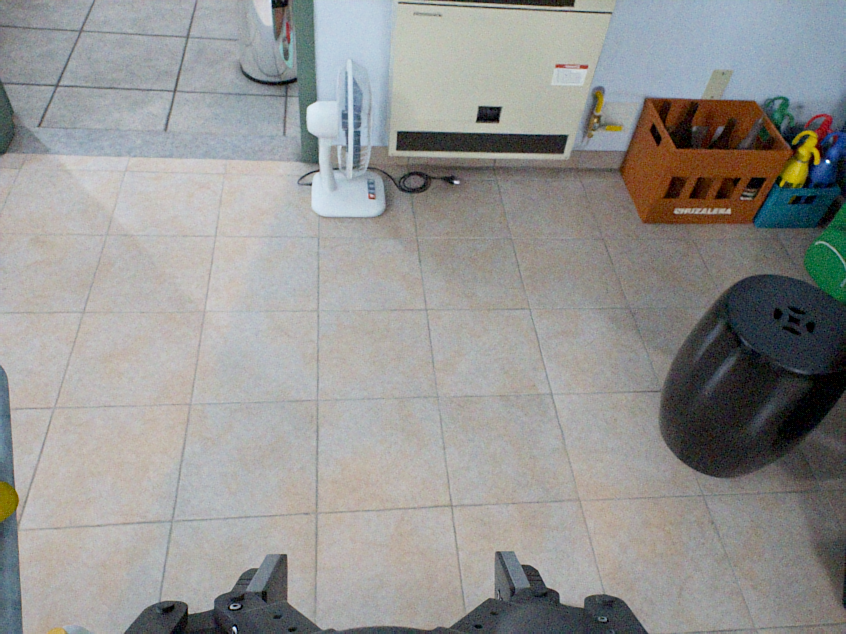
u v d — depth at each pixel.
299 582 1.474
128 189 2.233
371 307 2.005
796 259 2.329
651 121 2.301
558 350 1.967
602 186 2.494
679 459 1.762
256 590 0.215
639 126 2.390
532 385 1.876
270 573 0.229
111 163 2.308
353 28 2.082
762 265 2.293
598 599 0.203
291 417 1.737
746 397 1.475
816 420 1.507
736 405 1.500
